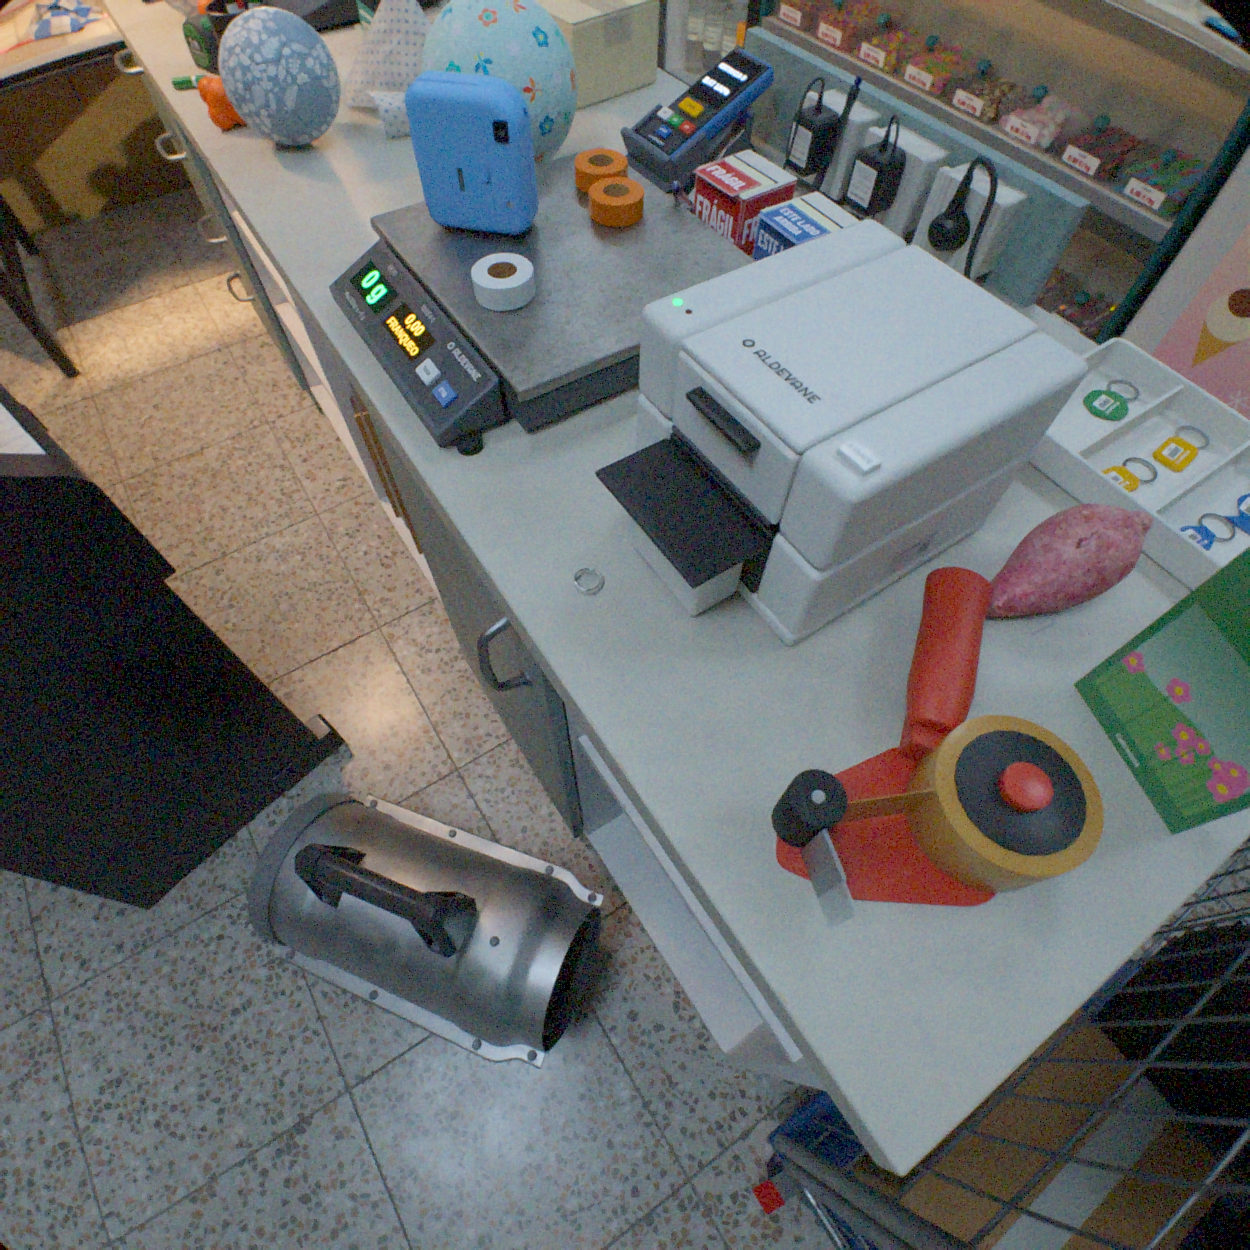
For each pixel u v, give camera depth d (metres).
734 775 0.447
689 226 0.677
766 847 0.423
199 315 2.151
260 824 1.324
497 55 0.692
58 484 0.708
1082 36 1.592
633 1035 1.142
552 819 1.332
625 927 1.230
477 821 1.329
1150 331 1.540
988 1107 0.608
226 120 0.893
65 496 0.720
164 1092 1.096
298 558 1.655
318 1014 1.158
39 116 2.178
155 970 1.190
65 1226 0.997
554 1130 1.073
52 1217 1.002
